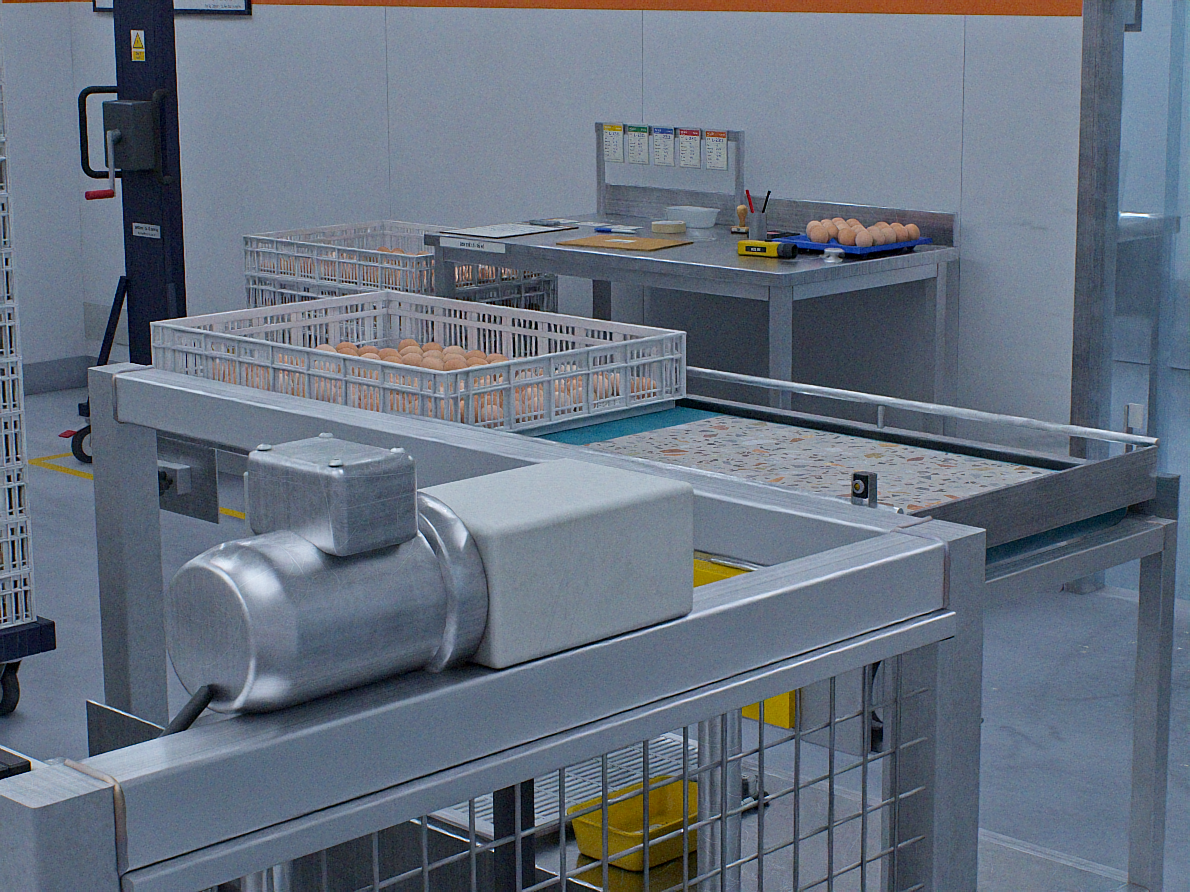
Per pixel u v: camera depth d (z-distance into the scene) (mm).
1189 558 6554
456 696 1115
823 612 1304
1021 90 6099
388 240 7692
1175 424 8401
